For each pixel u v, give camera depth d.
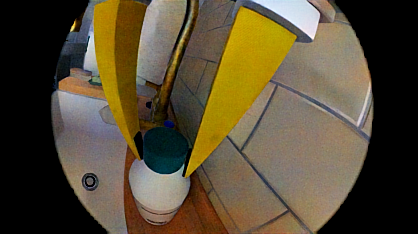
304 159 0.056
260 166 0.085
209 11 0.258
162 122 0.142
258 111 0.098
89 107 0.305
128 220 0.076
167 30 0.373
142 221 0.087
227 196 0.106
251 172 0.090
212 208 0.119
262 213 0.066
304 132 0.060
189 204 0.150
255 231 0.062
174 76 0.193
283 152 0.071
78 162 0.197
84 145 0.276
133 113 0.051
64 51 0.533
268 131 0.086
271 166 0.076
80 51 0.981
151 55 0.394
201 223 0.121
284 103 0.078
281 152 0.072
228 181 0.111
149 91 0.460
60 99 0.187
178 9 0.343
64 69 0.677
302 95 0.065
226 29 0.165
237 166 0.106
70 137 0.234
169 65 0.182
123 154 0.211
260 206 0.071
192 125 0.211
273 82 0.088
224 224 0.095
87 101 0.291
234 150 0.114
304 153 0.057
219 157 0.132
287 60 0.077
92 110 0.318
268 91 0.092
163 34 0.374
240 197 0.092
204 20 0.274
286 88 0.077
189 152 0.062
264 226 0.058
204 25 0.263
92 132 0.345
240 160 0.105
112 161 0.325
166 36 0.384
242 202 0.088
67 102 0.221
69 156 0.174
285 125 0.074
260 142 0.090
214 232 0.094
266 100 0.092
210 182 0.137
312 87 0.059
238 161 0.106
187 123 0.234
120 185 0.142
